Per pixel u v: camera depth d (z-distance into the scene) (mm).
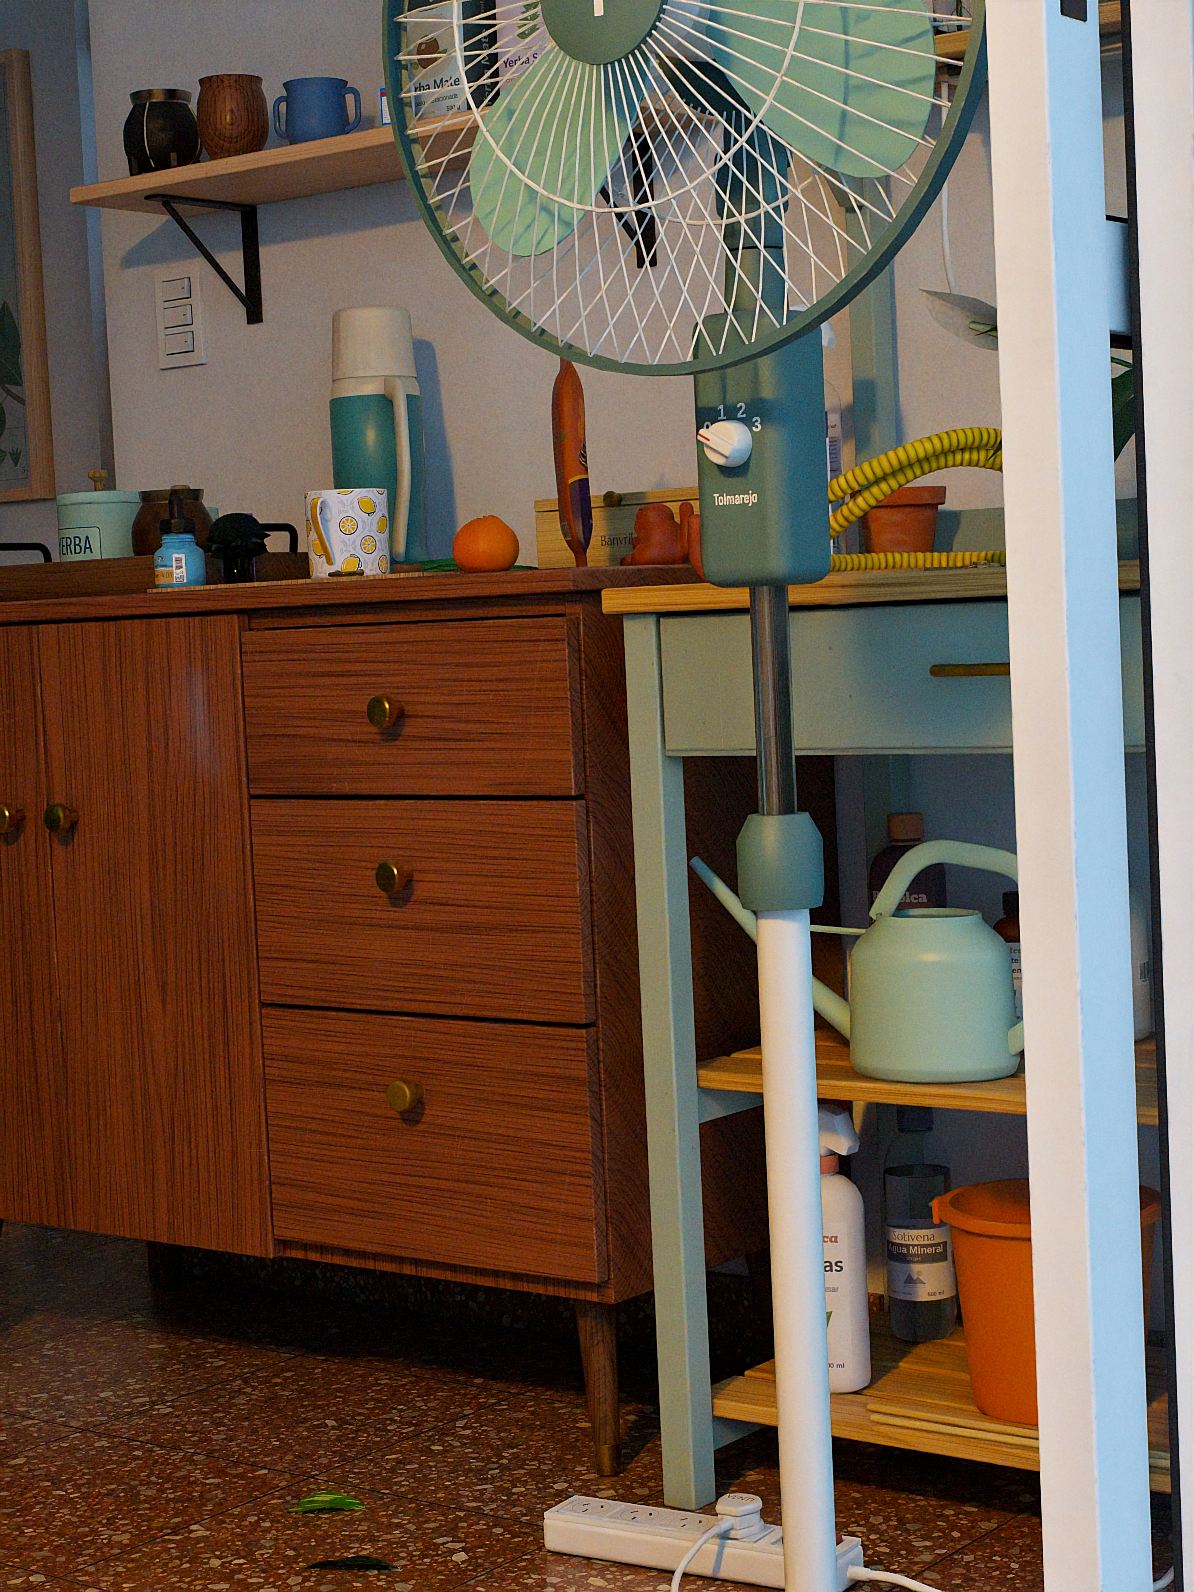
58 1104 2839
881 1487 2431
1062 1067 1234
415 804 2506
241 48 3149
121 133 3279
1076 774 1222
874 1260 2755
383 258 3044
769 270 1600
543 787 2413
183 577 2736
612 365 1582
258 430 3181
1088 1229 1233
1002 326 1222
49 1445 2677
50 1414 2784
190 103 3206
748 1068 2391
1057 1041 1234
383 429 2876
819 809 2697
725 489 1605
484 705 2447
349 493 2648
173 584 2736
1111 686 1248
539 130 1545
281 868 2616
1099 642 1239
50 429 4504
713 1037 2556
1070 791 1220
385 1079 2556
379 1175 2571
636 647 2350
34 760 2819
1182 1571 1289
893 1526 2327
